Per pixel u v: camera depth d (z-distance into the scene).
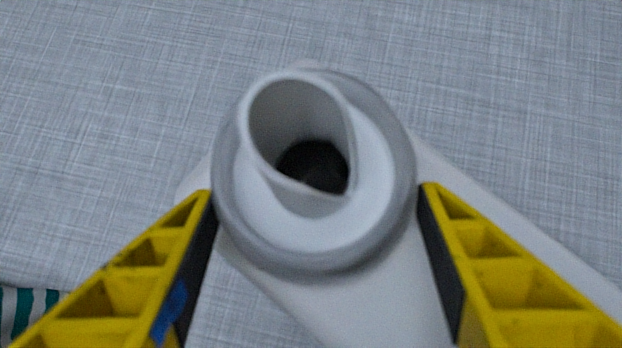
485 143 0.388
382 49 0.419
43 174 0.392
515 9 0.428
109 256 0.369
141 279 0.096
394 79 0.409
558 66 0.408
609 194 0.371
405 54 0.417
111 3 0.445
